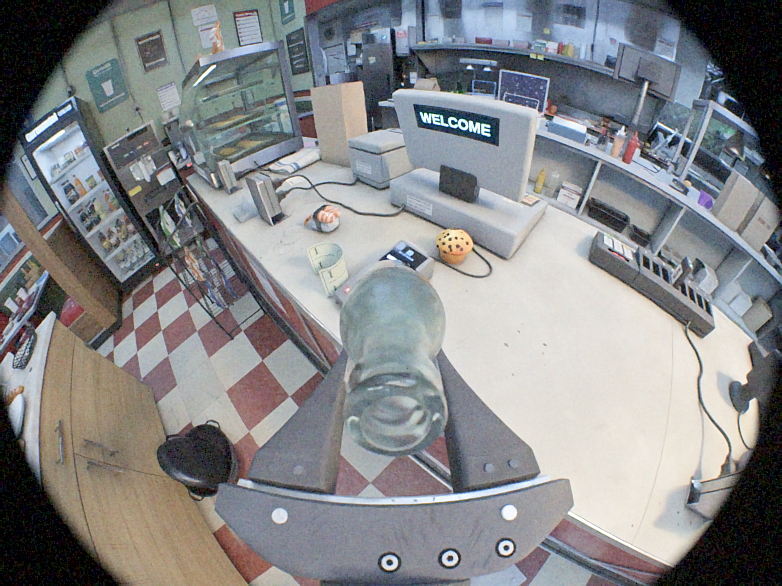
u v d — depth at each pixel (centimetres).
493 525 5.5
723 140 93.5
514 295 42.0
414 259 42.6
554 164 146.2
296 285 46.5
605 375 29.8
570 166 138.0
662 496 14.6
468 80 301.0
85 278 116.9
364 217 60.7
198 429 90.5
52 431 25.9
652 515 13.5
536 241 52.0
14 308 64.5
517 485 7.5
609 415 25.5
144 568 22.0
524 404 29.2
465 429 9.7
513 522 5.4
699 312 28.4
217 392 119.6
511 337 36.5
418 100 38.7
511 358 34.1
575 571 47.0
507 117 30.4
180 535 46.3
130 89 117.3
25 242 57.2
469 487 7.5
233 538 67.4
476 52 275.5
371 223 58.7
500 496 6.4
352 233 56.5
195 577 33.9
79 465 29.1
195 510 65.6
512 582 51.4
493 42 231.0
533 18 172.4
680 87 110.2
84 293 112.4
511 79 147.3
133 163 130.1
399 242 45.7
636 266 39.0
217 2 120.4
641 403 25.2
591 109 223.3
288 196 72.7
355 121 76.3
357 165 70.4
